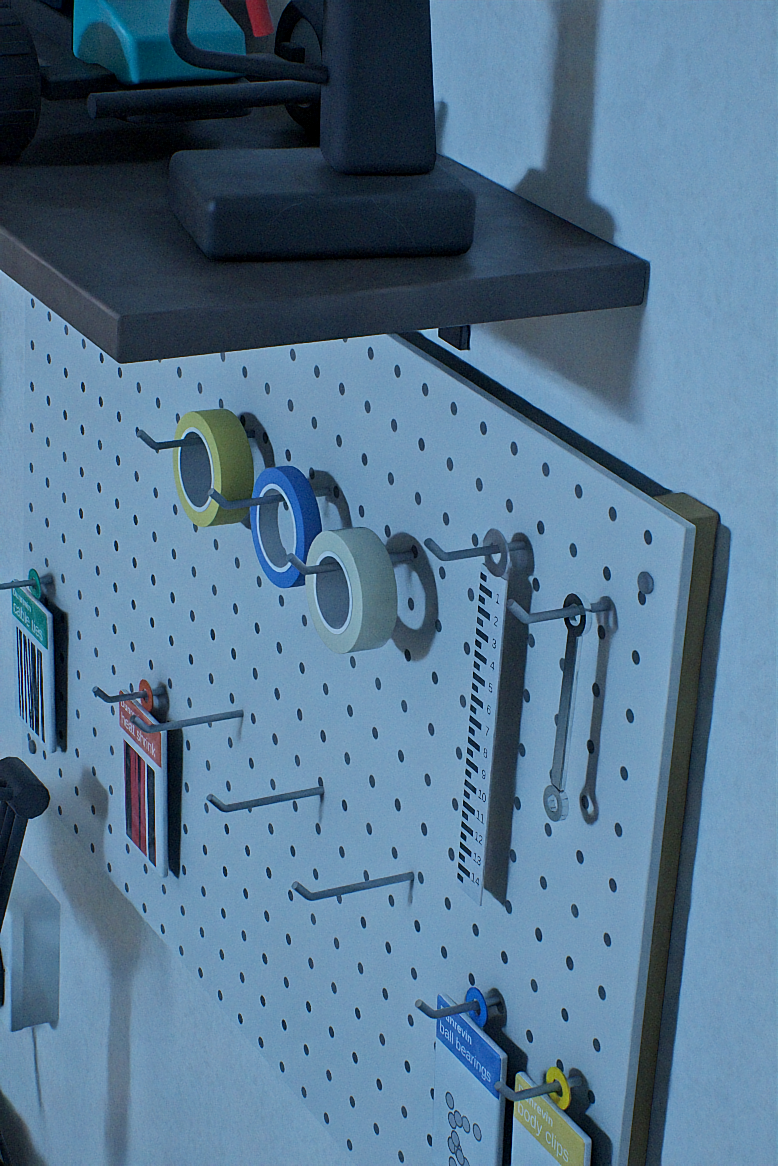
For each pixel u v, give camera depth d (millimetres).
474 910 1243
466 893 1219
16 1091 1910
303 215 1051
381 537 1271
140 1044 1691
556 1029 1193
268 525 1324
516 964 1216
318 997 1401
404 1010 1318
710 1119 1136
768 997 1087
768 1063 1093
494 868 1221
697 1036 1136
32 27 1256
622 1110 1154
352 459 1286
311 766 1371
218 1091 1593
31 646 1657
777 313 1020
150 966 1658
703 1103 1139
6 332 1722
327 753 1353
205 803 1494
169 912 1560
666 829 1117
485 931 1236
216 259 1051
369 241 1062
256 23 1051
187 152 1094
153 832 1532
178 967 1620
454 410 1195
